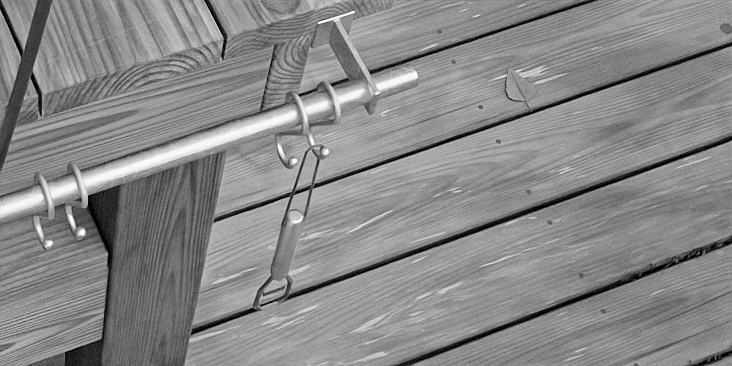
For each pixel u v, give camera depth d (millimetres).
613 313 1922
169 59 994
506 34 2133
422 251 1954
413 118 2053
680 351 1901
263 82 1132
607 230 1982
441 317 1906
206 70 1088
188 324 1510
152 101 1093
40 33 542
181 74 1080
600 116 2072
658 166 2039
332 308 1904
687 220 1996
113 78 986
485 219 1981
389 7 1049
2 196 956
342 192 1989
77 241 1333
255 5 1012
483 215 1983
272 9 1012
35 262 1321
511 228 1976
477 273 1940
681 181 2026
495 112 2066
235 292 1908
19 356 1429
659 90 2099
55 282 1333
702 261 1967
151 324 1476
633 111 2079
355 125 2043
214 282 1913
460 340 1895
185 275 1419
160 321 1479
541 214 1989
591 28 2146
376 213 1976
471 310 1913
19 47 992
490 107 2069
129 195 1256
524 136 2049
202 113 1134
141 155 975
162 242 1347
